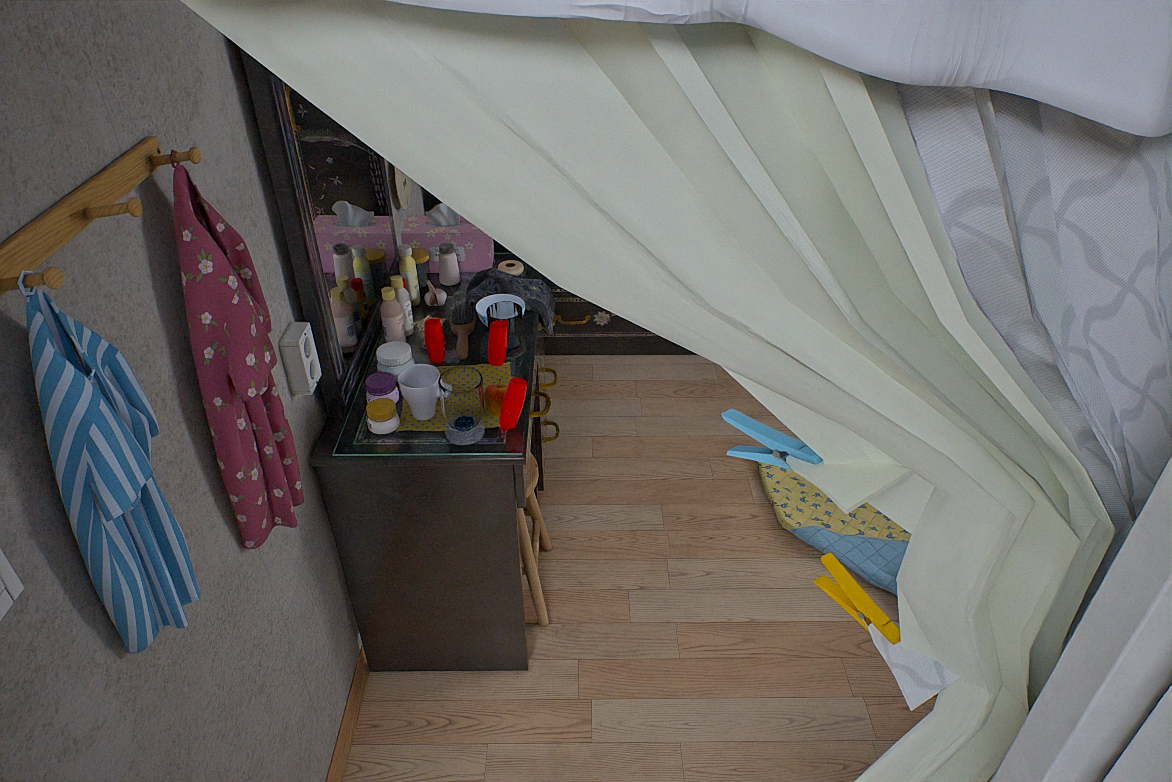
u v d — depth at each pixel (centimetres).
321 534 168.1
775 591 219.5
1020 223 38.0
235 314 107.7
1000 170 35.4
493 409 165.4
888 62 29.5
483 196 37.5
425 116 34.9
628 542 234.4
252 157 134.0
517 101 34.3
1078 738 44.0
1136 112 29.7
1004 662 58.1
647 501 248.5
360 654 195.6
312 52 33.5
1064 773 46.1
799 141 36.2
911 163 36.2
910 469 48.9
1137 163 36.4
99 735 91.0
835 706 191.0
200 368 108.8
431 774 177.4
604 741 183.8
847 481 48.5
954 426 45.3
